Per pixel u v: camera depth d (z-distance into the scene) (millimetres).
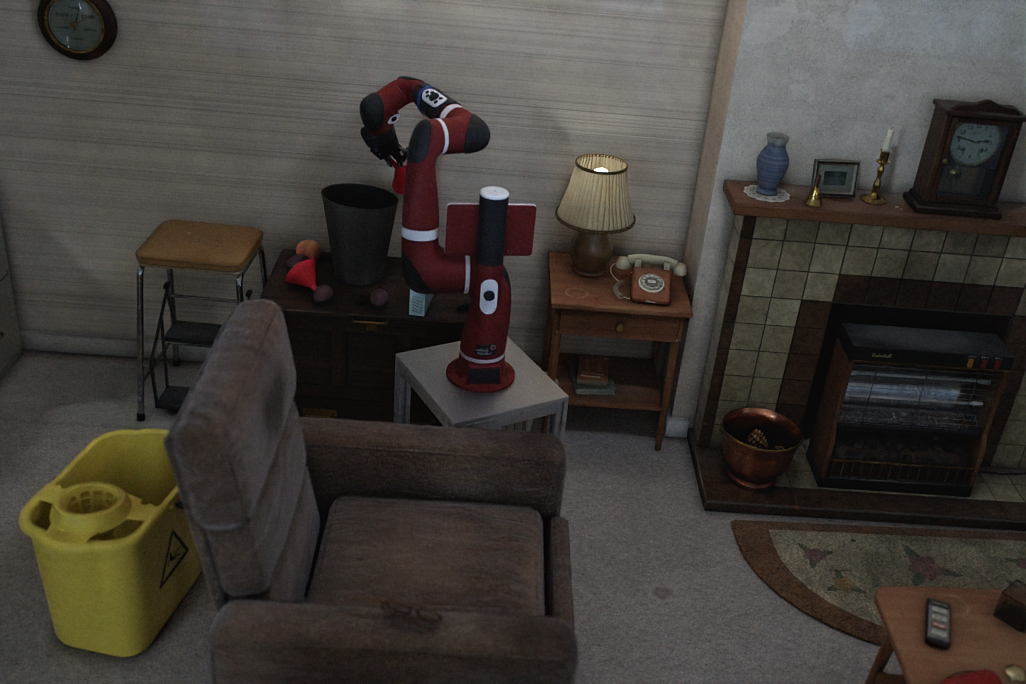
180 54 3615
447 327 3550
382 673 2229
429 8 3549
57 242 3949
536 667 2235
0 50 3603
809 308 3620
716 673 3012
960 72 3366
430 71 3651
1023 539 3652
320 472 2840
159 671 2847
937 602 2687
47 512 2807
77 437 3703
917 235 3492
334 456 2821
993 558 3547
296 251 3769
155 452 3089
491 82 3672
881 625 3224
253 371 2327
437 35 3592
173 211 3893
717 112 3569
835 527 3620
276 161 3803
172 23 3564
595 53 3627
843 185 3463
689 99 3708
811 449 3851
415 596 2522
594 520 3555
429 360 3339
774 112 3423
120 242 3951
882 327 3630
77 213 3893
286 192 3861
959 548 3577
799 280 3568
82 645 2869
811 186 3448
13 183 3834
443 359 3351
